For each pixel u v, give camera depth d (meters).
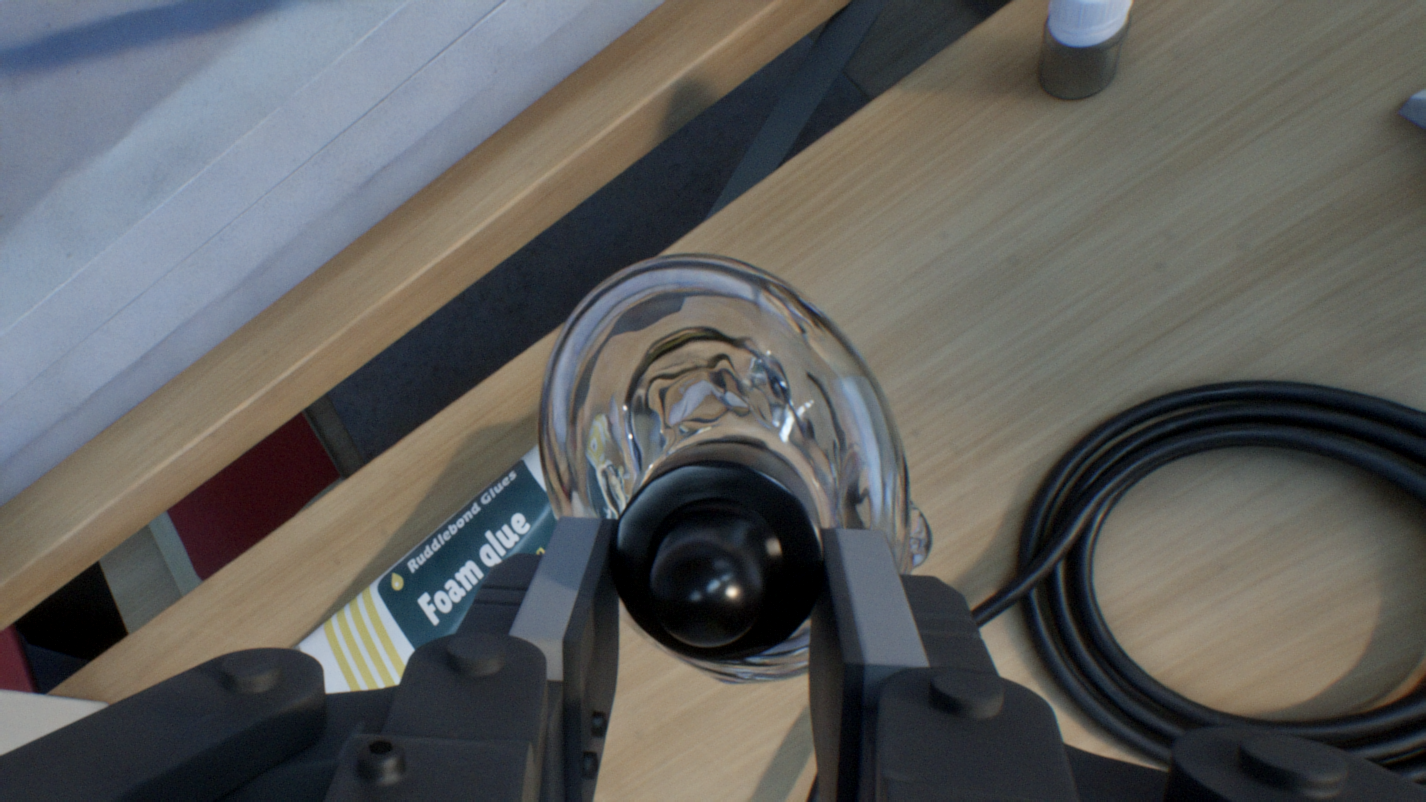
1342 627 0.309
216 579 0.451
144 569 0.864
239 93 0.417
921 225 0.377
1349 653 0.307
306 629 0.430
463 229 0.471
